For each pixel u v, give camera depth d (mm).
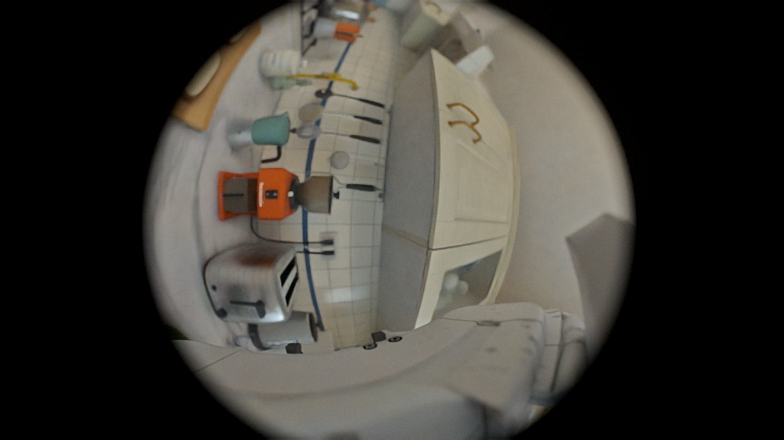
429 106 285
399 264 452
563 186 476
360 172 516
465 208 351
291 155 381
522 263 844
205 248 109
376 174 547
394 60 435
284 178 227
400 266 446
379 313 633
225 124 104
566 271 437
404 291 417
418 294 349
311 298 494
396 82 483
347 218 526
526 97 508
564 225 493
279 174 215
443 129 273
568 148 352
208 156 91
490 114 396
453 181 309
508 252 632
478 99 344
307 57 249
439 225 307
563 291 421
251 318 138
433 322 72
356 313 612
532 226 778
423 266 338
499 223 505
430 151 307
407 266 407
